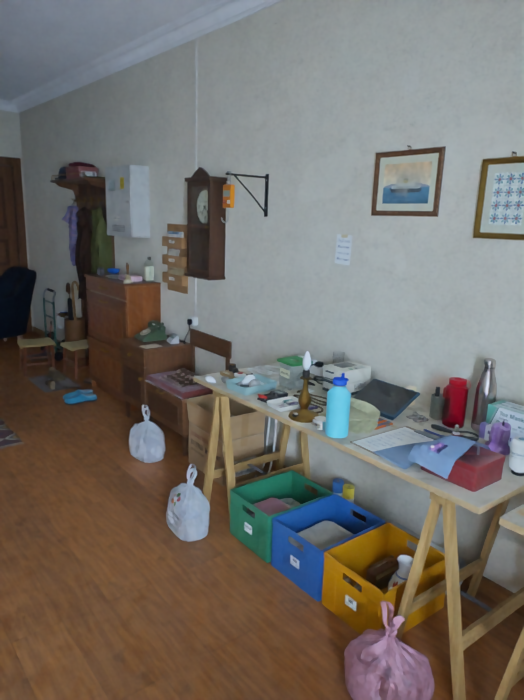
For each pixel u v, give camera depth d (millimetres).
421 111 2431
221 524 2928
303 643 2134
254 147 3355
